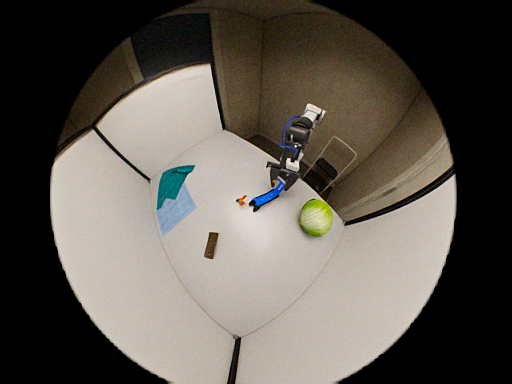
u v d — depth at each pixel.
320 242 0.373
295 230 0.406
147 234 0.287
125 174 0.266
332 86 0.428
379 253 0.110
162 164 0.573
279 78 0.750
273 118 1.463
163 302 0.121
